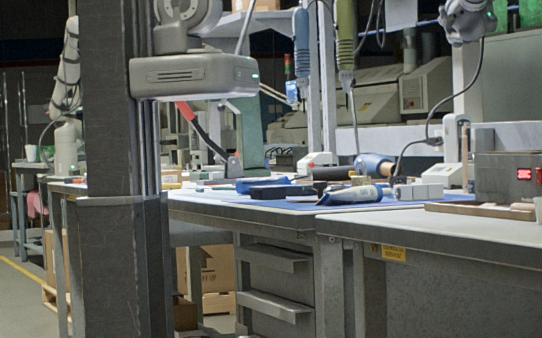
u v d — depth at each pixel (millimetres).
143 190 2602
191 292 6056
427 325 2295
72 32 5195
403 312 2279
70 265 4622
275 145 8202
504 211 1776
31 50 25671
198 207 2699
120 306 2586
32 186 11759
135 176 2573
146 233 2618
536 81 3488
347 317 2250
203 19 2513
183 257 7493
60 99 5423
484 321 2327
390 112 10602
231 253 7577
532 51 3491
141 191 2601
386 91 10789
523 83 3557
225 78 2481
